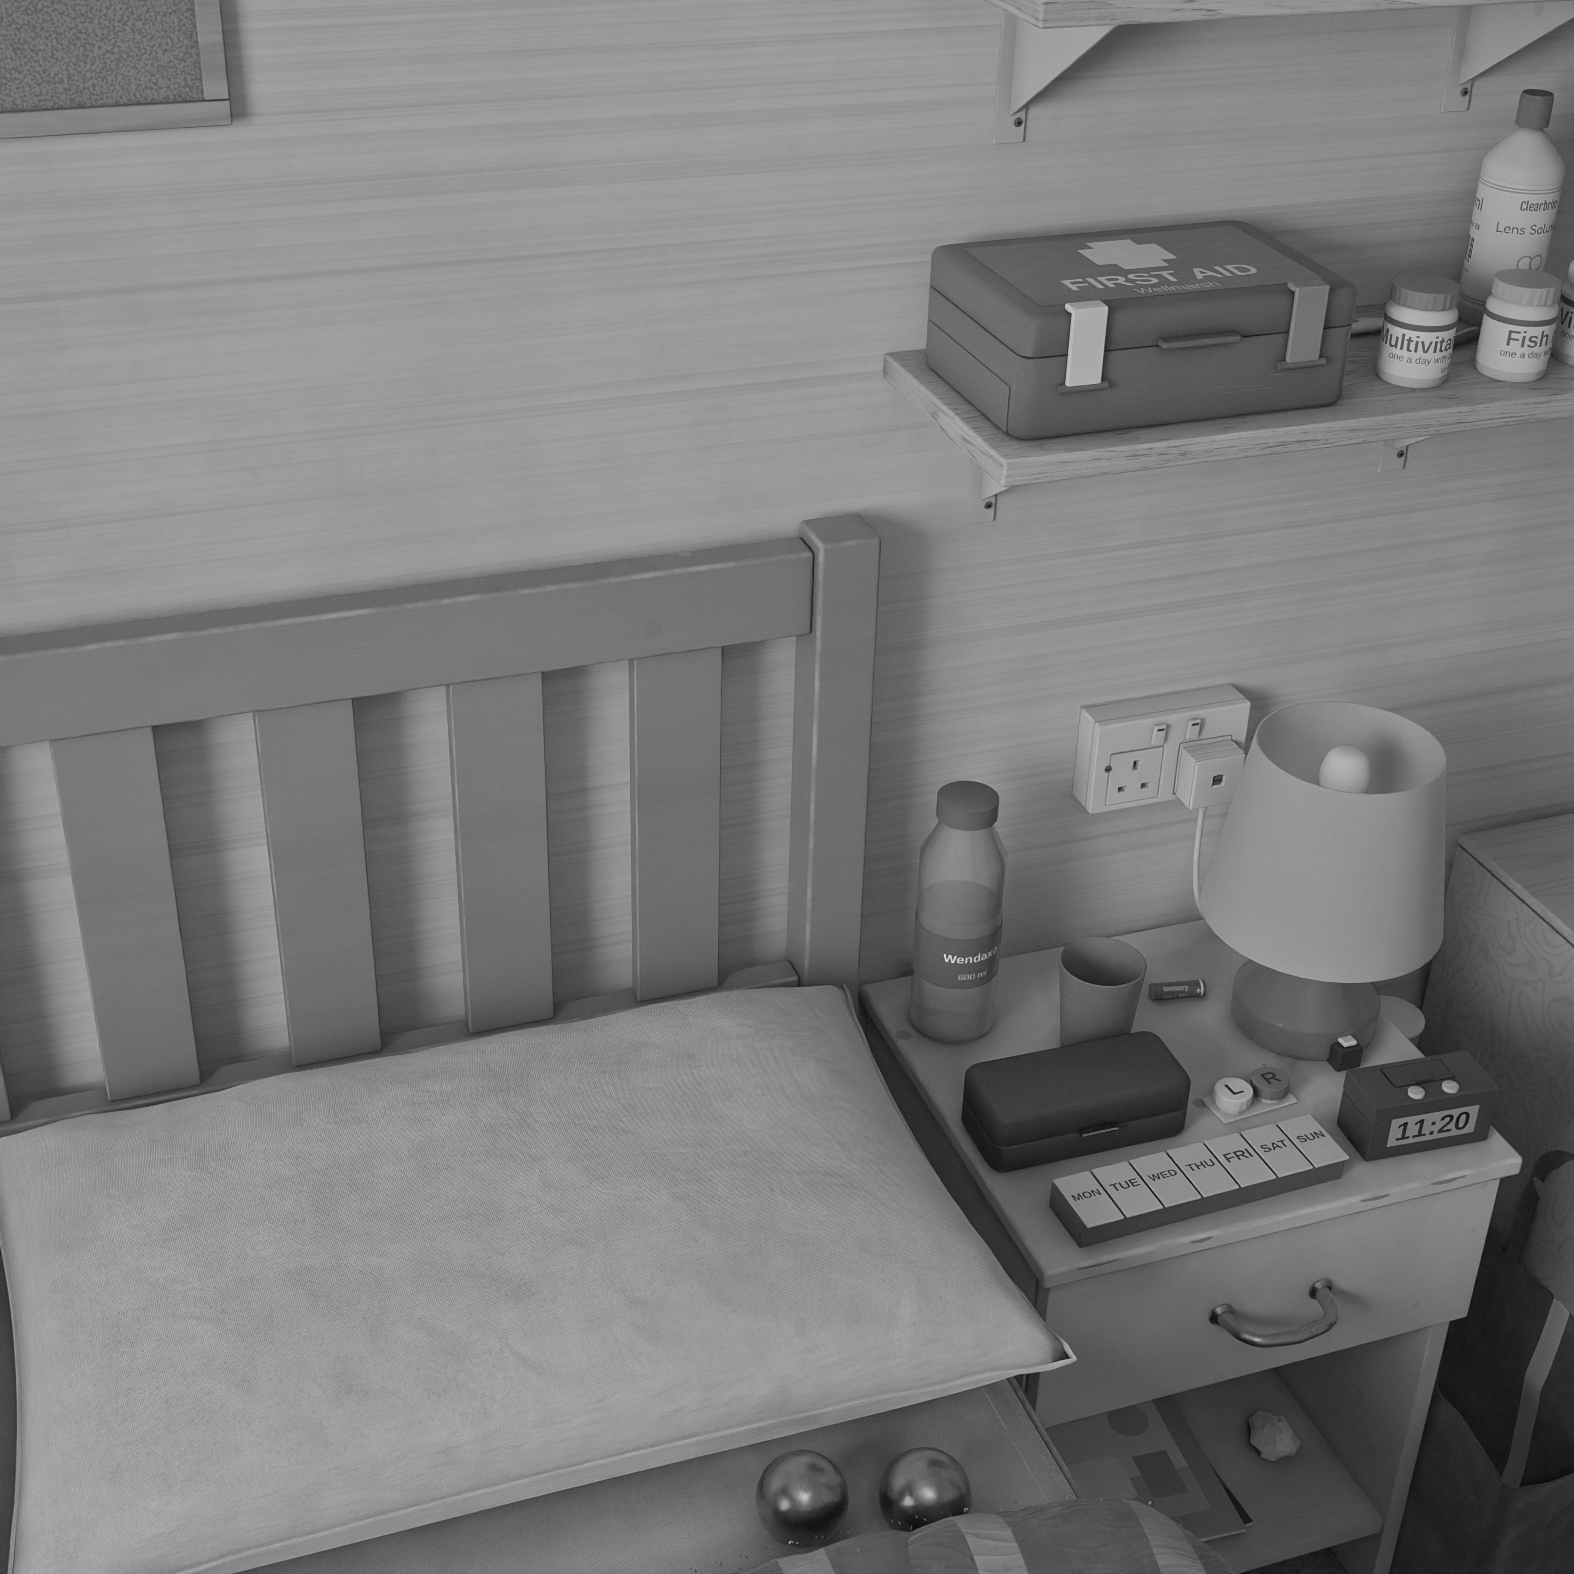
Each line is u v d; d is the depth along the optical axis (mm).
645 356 1609
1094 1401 1755
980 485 1757
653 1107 1586
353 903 1693
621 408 1623
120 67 1383
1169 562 1861
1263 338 1549
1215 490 1841
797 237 1604
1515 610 2021
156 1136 1562
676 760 1729
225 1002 1757
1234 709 1914
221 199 1453
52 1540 1309
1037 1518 1360
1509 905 2044
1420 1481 2001
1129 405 1538
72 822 1580
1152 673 1913
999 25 1577
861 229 1618
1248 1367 1801
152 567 1561
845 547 1667
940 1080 1838
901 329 1669
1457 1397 2245
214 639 1542
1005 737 1893
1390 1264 1798
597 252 1558
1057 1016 1917
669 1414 1410
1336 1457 2079
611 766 1772
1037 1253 1664
